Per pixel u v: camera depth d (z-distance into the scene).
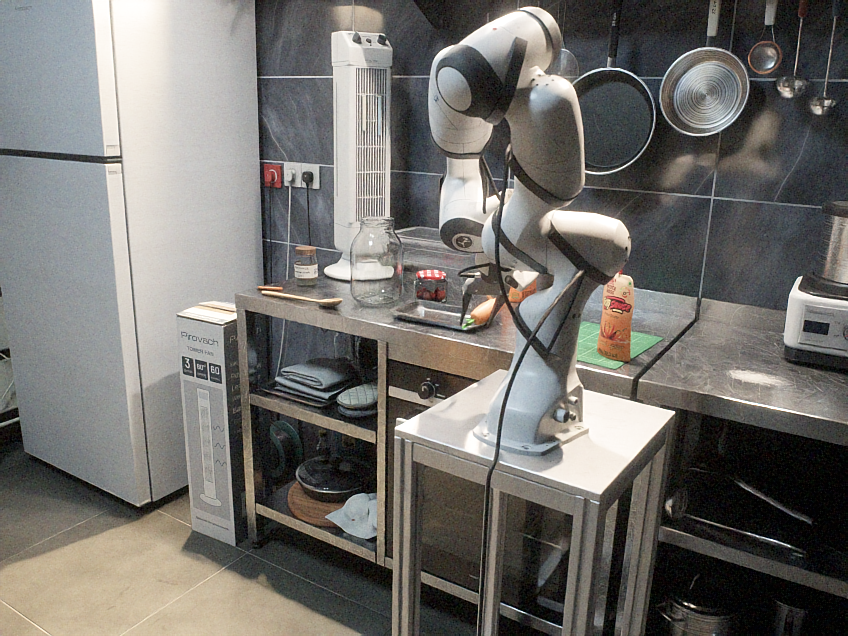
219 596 2.162
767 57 1.742
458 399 1.442
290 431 2.818
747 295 1.950
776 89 1.699
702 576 1.763
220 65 2.511
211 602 2.135
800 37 1.690
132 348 2.405
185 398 2.352
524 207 1.173
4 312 2.741
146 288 2.412
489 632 1.750
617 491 1.178
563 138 1.070
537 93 1.046
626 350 1.640
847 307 1.572
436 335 1.814
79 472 2.701
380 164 2.311
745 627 1.798
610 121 1.971
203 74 2.457
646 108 1.918
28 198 2.478
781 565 1.485
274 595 2.175
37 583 2.187
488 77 1.026
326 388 2.225
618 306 1.634
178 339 2.302
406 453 1.305
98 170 2.230
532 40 1.063
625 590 1.694
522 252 1.231
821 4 1.707
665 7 1.897
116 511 2.594
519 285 1.462
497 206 1.372
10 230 2.587
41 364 2.675
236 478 2.360
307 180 2.641
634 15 1.944
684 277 2.030
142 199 2.339
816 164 1.791
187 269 2.545
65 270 2.450
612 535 1.669
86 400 2.560
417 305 2.046
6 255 2.640
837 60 1.716
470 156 1.250
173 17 2.316
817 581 1.453
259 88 2.710
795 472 1.839
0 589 2.151
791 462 1.858
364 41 2.199
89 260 2.360
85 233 2.340
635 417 1.376
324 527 2.215
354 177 2.275
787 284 1.890
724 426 1.961
